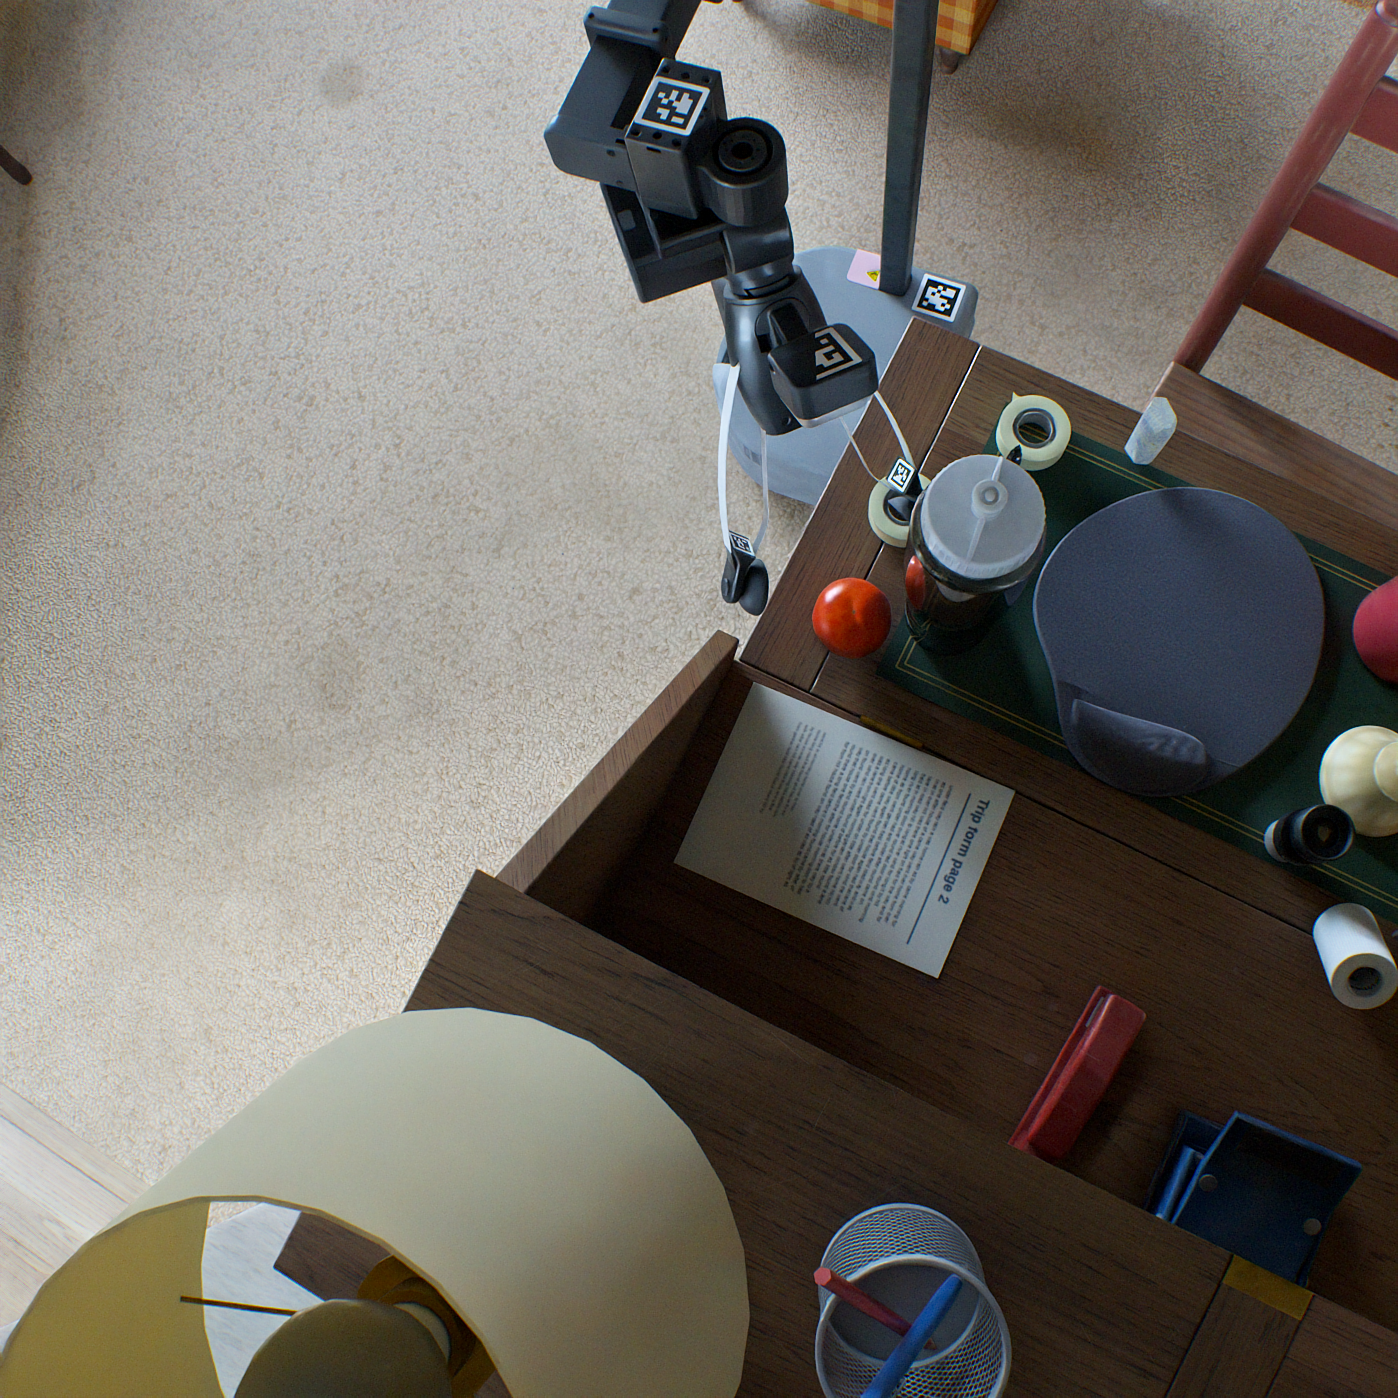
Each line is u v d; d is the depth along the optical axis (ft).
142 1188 5.334
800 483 5.267
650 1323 1.019
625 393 5.785
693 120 1.807
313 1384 0.909
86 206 6.414
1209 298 3.683
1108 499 2.866
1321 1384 1.708
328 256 6.141
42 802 5.755
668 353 5.799
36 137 6.561
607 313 5.879
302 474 5.912
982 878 2.736
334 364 6.010
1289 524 2.804
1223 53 5.777
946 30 5.483
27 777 5.790
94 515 6.020
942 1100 2.653
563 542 5.678
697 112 1.810
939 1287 1.797
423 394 5.914
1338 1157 2.298
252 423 6.004
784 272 2.185
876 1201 1.843
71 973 5.570
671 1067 1.919
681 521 5.629
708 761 2.860
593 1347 0.914
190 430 6.043
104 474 6.059
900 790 2.793
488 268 6.009
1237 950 2.636
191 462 6.006
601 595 5.607
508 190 6.086
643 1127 1.243
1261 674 2.724
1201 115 5.725
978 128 5.846
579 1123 1.158
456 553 5.731
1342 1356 1.712
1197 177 5.663
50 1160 5.409
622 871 2.799
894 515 2.922
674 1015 1.935
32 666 5.902
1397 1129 2.518
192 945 5.525
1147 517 2.826
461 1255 0.861
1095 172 5.729
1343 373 5.393
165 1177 0.974
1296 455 3.867
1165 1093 2.597
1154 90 5.780
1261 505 2.821
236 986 5.463
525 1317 0.859
